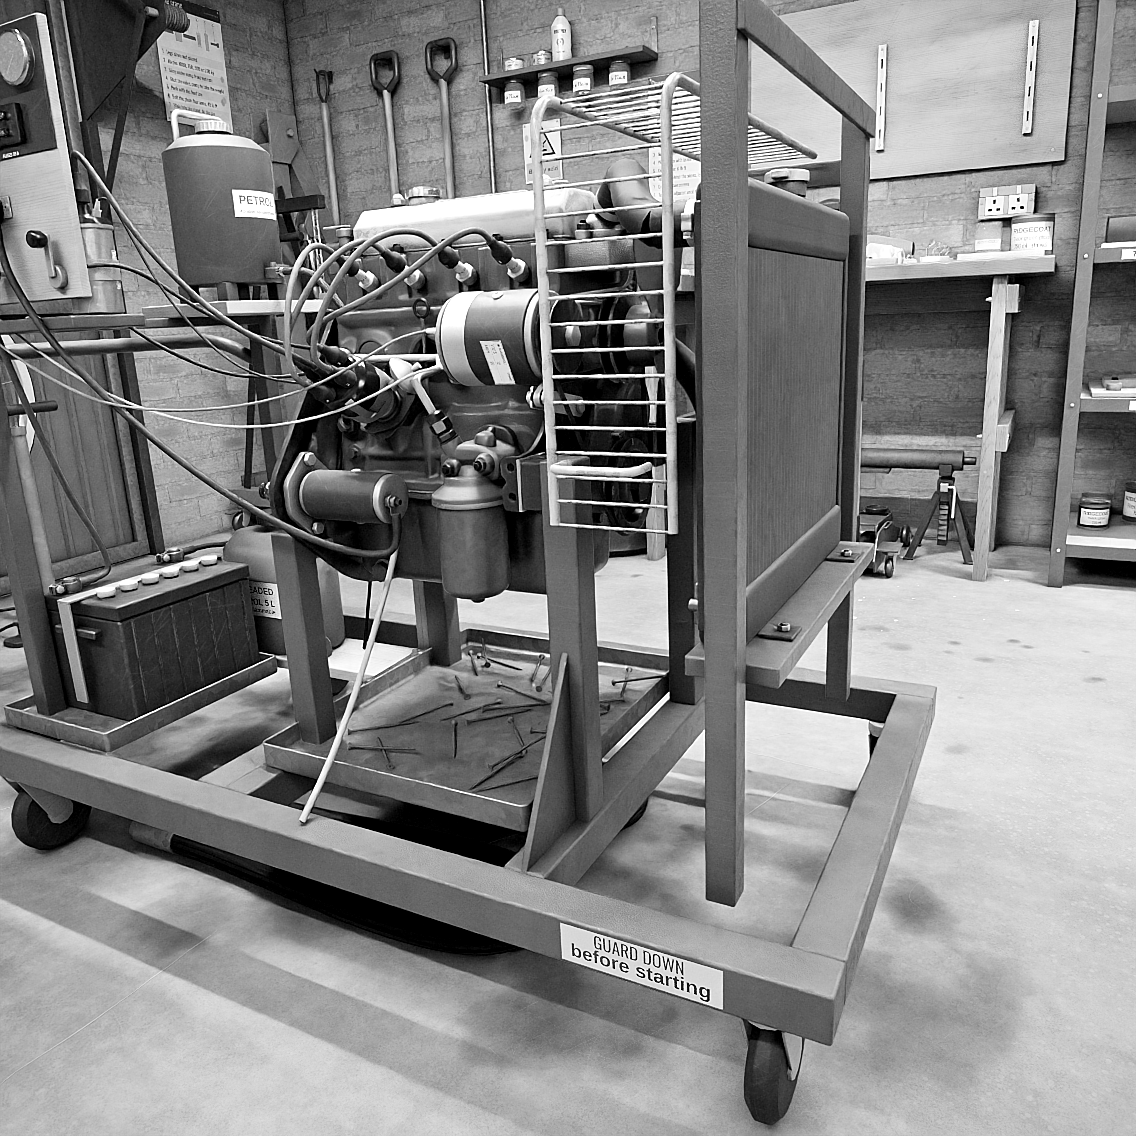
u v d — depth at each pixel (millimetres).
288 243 3096
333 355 1018
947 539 2762
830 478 1142
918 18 2580
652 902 1193
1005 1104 864
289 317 978
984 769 1490
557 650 973
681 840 1331
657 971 814
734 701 801
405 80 3418
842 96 946
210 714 1848
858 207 1119
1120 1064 902
